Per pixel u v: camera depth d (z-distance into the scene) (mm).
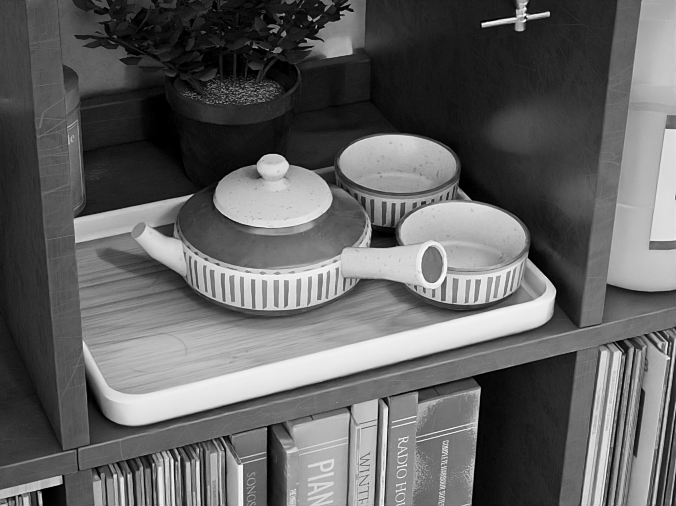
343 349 1129
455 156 1284
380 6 1411
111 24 1277
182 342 1159
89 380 1111
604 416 1278
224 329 1172
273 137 1317
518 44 1197
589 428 1284
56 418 1069
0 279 1168
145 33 1285
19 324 1131
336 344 1160
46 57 931
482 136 1279
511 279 1175
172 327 1173
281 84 1353
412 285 1183
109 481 1127
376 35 1431
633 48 1086
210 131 1300
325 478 1187
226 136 1300
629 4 1067
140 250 1253
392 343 1141
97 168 1368
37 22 918
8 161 1050
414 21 1354
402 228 1204
